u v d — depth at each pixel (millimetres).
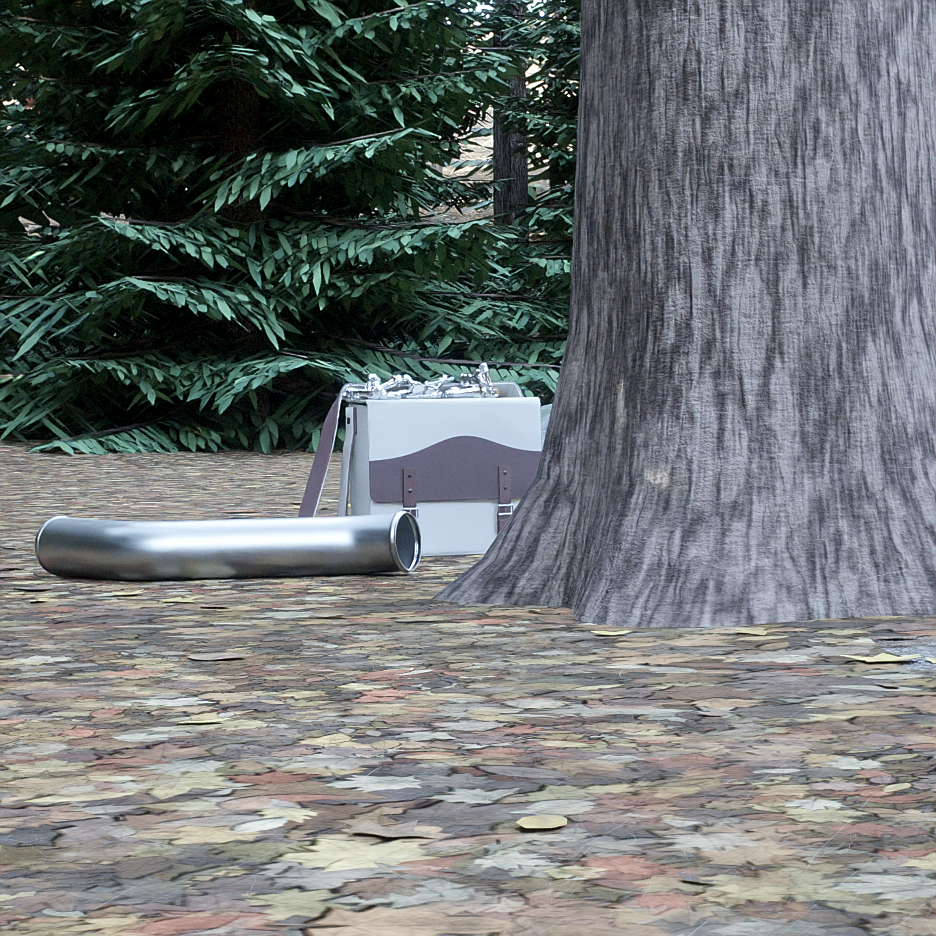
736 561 2985
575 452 3279
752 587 2966
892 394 3107
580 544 3226
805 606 2976
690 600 2940
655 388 3106
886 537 3049
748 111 3082
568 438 3296
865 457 3069
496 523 4413
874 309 3109
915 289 3170
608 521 3131
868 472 3067
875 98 3125
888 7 3151
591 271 3279
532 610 3131
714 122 3089
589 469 3244
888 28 3150
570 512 3261
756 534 3005
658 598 2950
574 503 3258
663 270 3119
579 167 3324
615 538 3081
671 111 3114
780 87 3081
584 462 3257
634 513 3075
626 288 3184
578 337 3310
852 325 3088
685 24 3104
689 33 3102
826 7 3088
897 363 3123
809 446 3051
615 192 3217
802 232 3076
